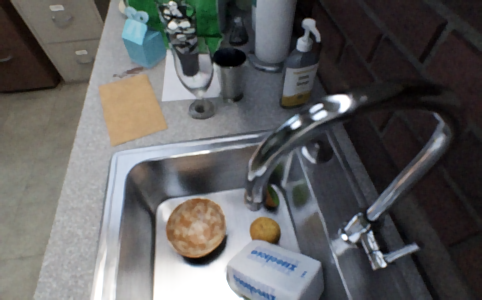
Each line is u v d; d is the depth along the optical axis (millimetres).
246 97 704
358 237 444
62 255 472
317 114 193
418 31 385
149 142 619
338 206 517
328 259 489
